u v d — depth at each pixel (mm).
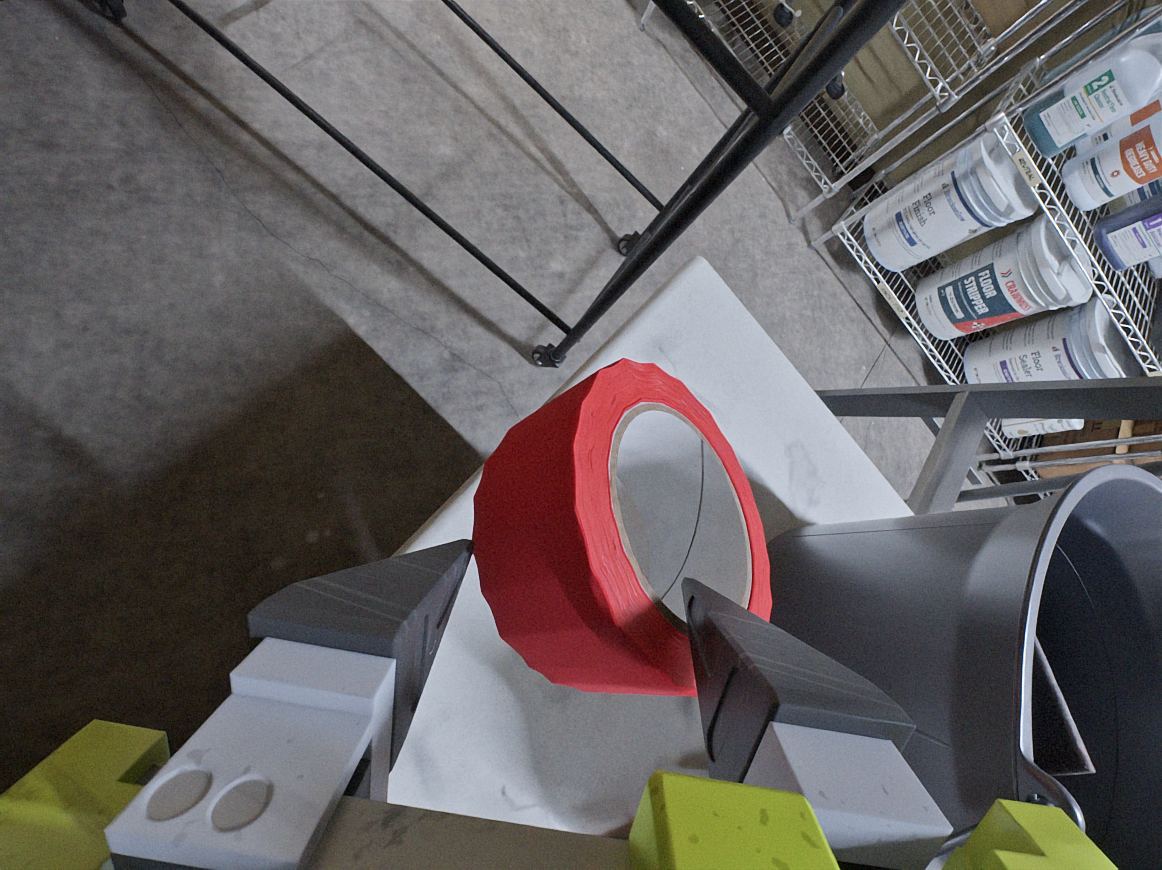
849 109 1663
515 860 56
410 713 90
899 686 248
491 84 1252
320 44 1083
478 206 1178
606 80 1418
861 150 1684
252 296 944
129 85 916
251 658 69
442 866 54
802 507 460
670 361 424
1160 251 1135
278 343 949
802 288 1622
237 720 63
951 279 1517
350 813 58
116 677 772
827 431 492
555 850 58
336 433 965
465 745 306
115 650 777
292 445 930
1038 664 324
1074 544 326
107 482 808
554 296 1223
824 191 1495
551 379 1181
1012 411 816
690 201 565
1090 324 1352
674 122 1504
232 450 889
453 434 1061
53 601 756
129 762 65
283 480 914
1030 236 1321
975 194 1270
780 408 470
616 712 351
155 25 951
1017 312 1421
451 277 1119
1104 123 1050
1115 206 1304
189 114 950
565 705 336
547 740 327
